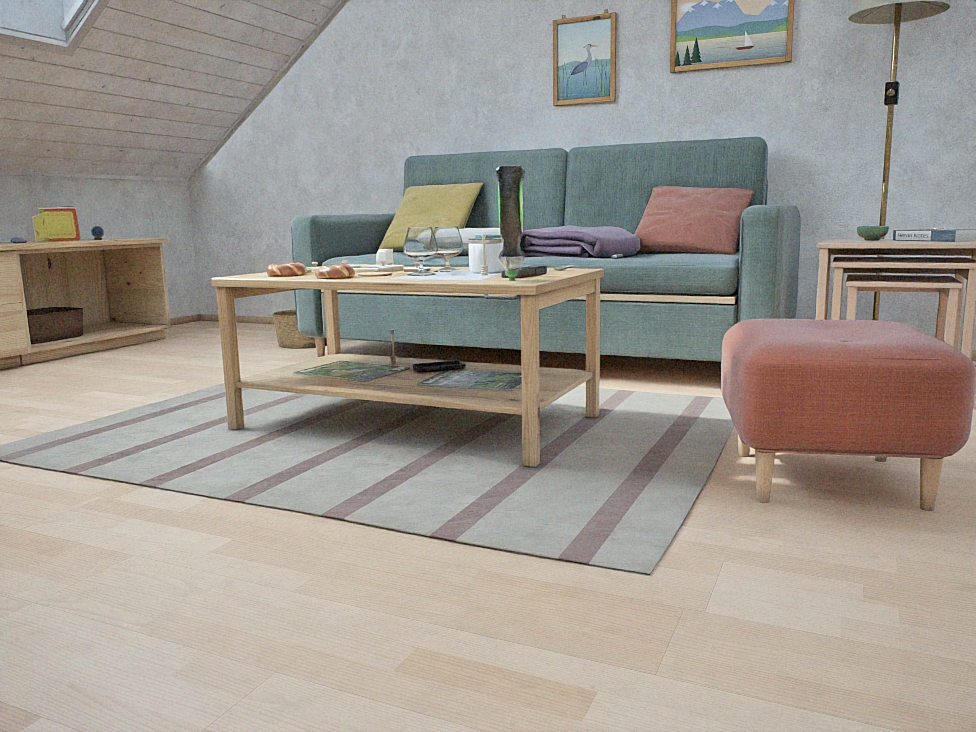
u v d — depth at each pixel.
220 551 1.443
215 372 3.143
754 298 2.555
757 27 3.199
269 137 4.339
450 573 1.336
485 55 3.726
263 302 4.565
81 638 1.149
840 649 1.084
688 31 3.313
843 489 1.702
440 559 1.392
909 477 1.769
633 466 1.865
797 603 1.213
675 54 3.351
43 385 2.953
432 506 1.628
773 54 3.192
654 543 1.429
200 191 4.616
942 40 2.955
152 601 1.257
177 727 0.943
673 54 3.348
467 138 3.841
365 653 1.096
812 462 1.887
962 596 1.225
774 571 1.321
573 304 2.824
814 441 1.543
